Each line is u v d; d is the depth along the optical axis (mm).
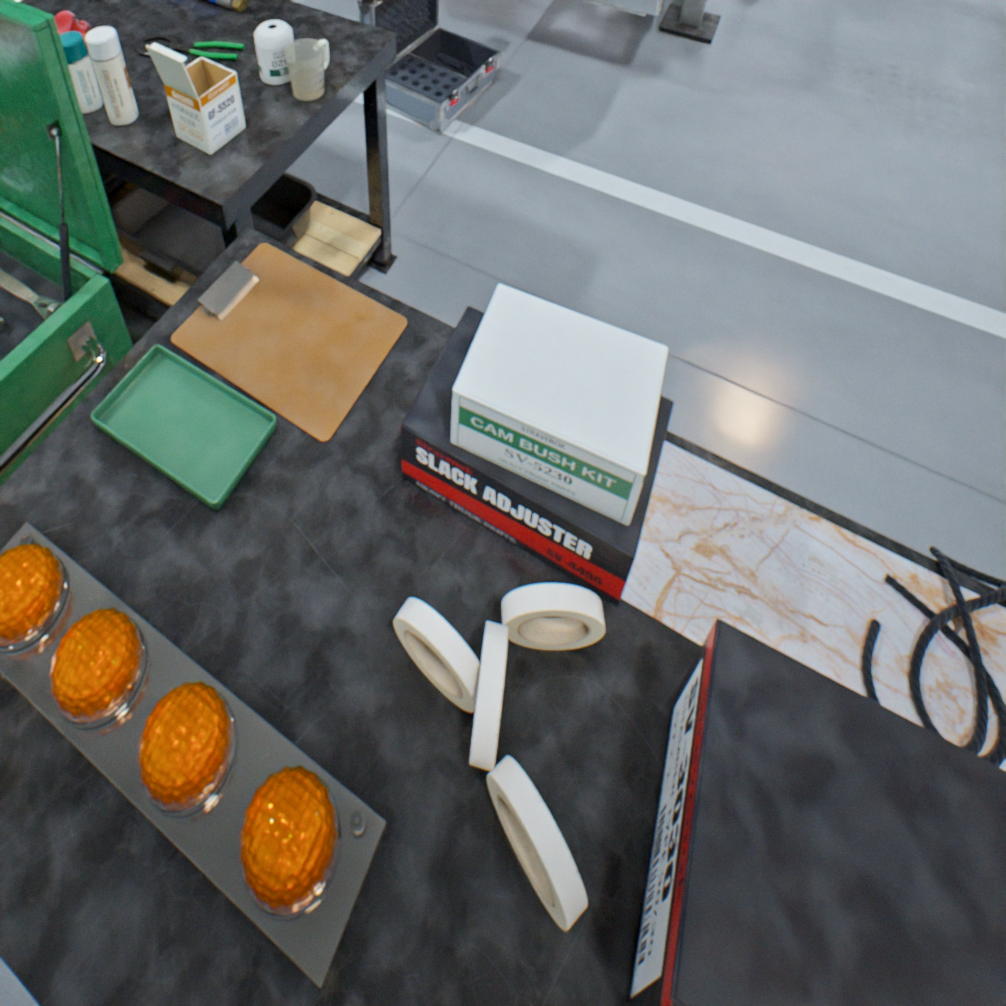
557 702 787
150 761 686
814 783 584
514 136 2996
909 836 559
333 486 971
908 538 1766
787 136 2991
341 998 625
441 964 640
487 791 730
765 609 855
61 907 668
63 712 741
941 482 1872
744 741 604
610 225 2595
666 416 918
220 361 1119
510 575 885
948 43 3558
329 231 2320
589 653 822
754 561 896
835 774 588
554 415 804
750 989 500
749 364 2147
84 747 738
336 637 835
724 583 877
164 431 1029
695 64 3417
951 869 545
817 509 946
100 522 935
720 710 621
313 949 630
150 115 1712
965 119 3078
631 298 2339
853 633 836
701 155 2897
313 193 2284
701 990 500
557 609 765
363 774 741
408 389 1084
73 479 979
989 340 2211
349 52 1927
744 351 2182
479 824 711
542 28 3682
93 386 1292
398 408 1059
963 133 3003
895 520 1799
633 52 3501
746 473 983
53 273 1347
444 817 715
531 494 842
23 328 1284
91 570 891
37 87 1122
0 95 1200
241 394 1078
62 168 1209
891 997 497
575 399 820
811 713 619
